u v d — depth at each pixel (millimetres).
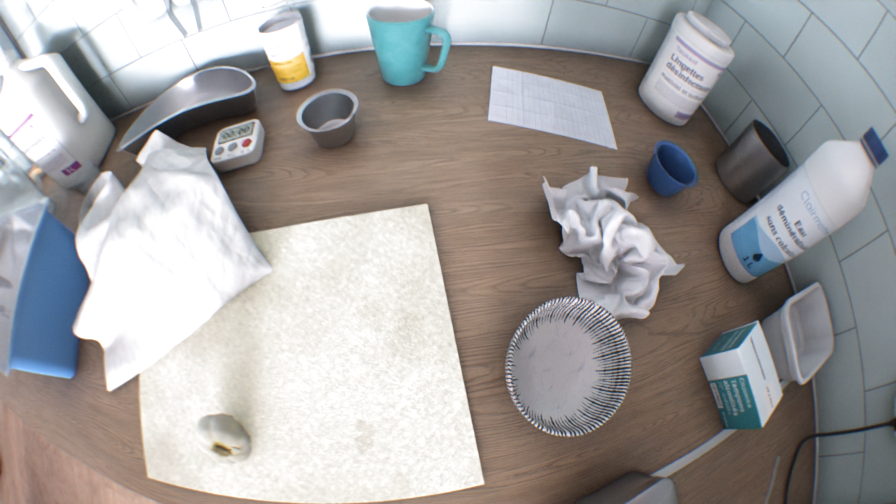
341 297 259
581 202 276
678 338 243
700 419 201
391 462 198
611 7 376
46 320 161
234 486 174
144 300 209
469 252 285
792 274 261
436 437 209
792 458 142
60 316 186
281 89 397
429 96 384
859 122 110
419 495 186
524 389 222
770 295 257
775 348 200
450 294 267
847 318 144
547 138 355
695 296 262
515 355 231
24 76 143
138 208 219
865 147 76
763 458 159
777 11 190
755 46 262
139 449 174
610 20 399
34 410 143
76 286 221
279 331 243
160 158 268
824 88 157
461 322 256
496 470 199
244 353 232
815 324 197
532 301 265
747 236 238
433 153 338
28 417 132
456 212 304
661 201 318
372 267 272
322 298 258
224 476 177
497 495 188
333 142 329
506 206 309
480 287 270
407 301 259
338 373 230
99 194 256
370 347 241
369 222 293
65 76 209
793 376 162
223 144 324
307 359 234
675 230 300
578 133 361
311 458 195
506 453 205
